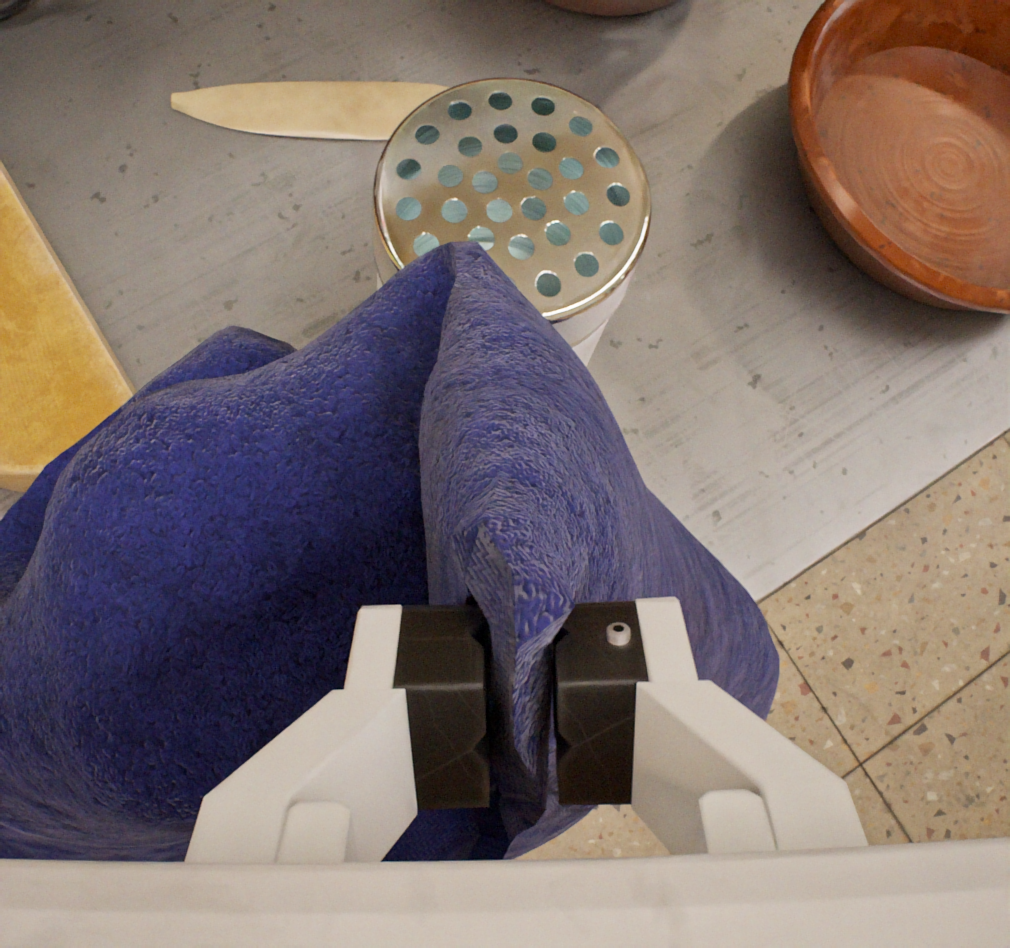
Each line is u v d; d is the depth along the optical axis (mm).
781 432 363
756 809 96
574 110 280
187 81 378
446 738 118
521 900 79
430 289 237
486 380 173
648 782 117
